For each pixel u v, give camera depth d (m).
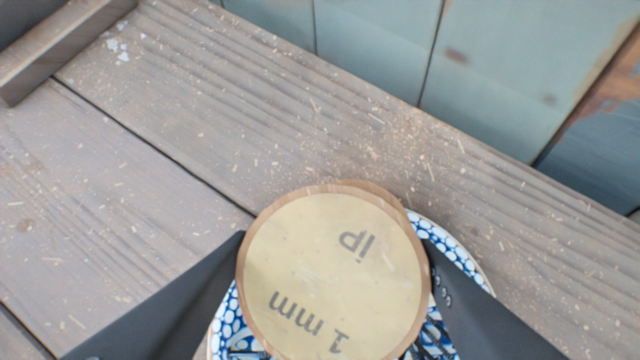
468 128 0.458
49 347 0.323
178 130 0.410
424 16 0.381
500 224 0.354
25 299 0.339
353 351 0.140
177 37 0.467
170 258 0.351
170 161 0.395
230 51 0.454
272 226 0.143
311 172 0.383
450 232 0.352
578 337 0.311
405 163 0.384
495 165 0.379
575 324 0.315
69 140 0.409
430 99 0.460
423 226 0.324
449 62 0.404
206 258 0.134
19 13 0.420
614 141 0.357
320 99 0.420
